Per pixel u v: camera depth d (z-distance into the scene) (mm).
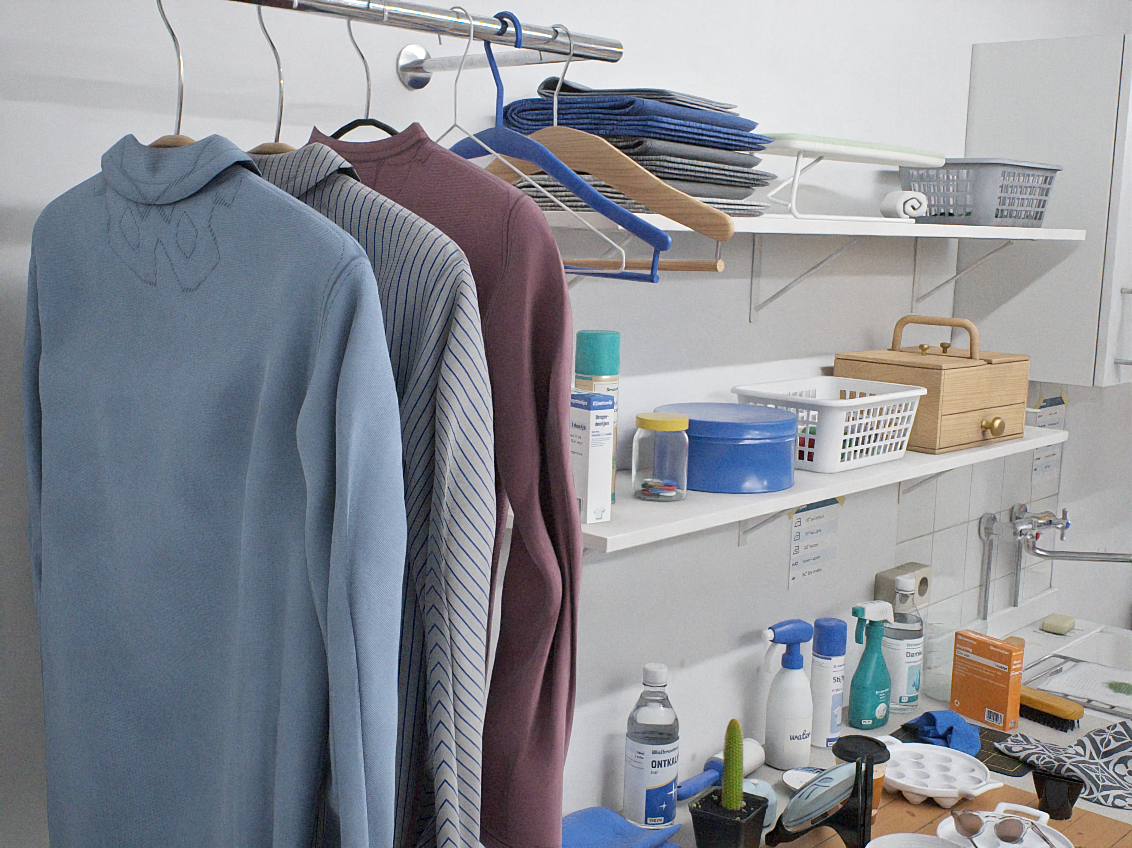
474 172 1043
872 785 1838
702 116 1575
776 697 2160
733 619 2172
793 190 1821
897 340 2315
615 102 1512
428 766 1025
